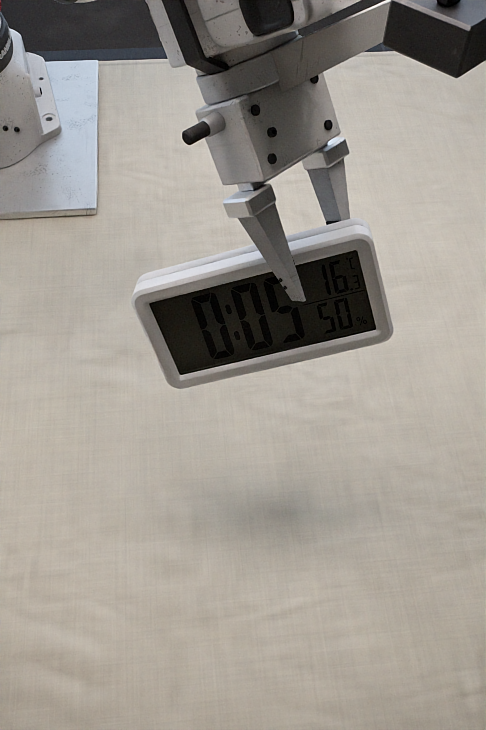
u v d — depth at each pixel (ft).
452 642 1.971
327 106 1.461
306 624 1.985
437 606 2.021
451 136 3.068
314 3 1.116
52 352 2.430
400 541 2.118
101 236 2.711
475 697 1.899
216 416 2.320
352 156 2.984
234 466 2.229
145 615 1.985
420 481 2.221
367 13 1.118
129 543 2.090
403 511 2.167
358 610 2.009
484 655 1.955
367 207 2.832
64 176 2.821
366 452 2.268
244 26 1.212
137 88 3.174
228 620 1.984
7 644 1.934
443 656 1.951
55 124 2.932
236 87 1.327
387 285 2.627
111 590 2.018
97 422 2.295
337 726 1.852
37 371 2.389
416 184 2.908
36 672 1.899
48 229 2.722
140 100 3.132
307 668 1.924
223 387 2.378
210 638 1.958
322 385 2.393
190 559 2.071
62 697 1.869
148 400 2.343
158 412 2.321
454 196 2.878
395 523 2.146
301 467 2.234
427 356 2.467
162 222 2.758
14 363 2.403
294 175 2.914
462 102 3.189
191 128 1.325
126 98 3.136
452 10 1.025
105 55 3.306
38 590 2.012
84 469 2.209
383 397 2.376
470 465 2.254
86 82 3.128
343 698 1.888
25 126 2.810
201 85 1.381
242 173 1.406
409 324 2.536
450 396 2.385
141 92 3.160
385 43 1.097
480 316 2.564
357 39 1.157
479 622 2.001
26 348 2.436
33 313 2.513
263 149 1.367
